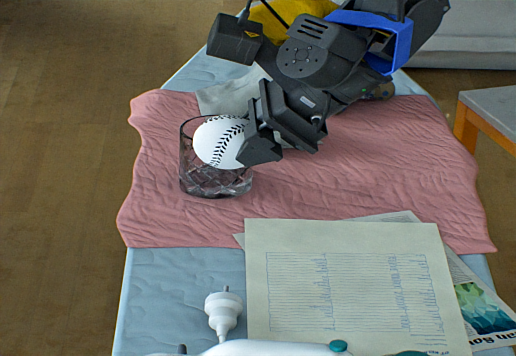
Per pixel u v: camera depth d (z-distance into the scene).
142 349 1.397
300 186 1.716
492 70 4.048
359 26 1.413
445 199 1.696
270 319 1.451
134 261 1.548
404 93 1.977
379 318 1.457
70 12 4.360
